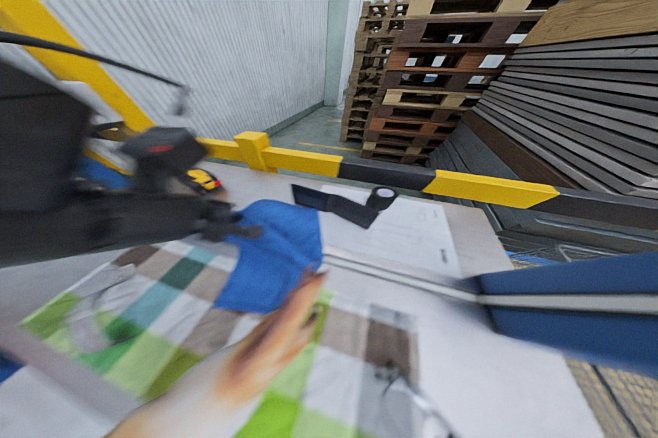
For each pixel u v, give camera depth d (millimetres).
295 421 141
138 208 99
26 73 54
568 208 337
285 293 210
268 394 152
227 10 1383
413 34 1041
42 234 67
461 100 1307
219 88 1554
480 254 268
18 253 64
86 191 89
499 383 160
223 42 1444
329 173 452
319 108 4122
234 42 1532
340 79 3801
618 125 442
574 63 584
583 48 583
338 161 406
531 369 167
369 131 1714
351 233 297
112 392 153
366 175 419
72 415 171
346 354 174
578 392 155
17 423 167
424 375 164
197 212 137
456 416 145
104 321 193
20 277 232
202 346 178
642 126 408
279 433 137
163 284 226
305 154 434
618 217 323
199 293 218
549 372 166
